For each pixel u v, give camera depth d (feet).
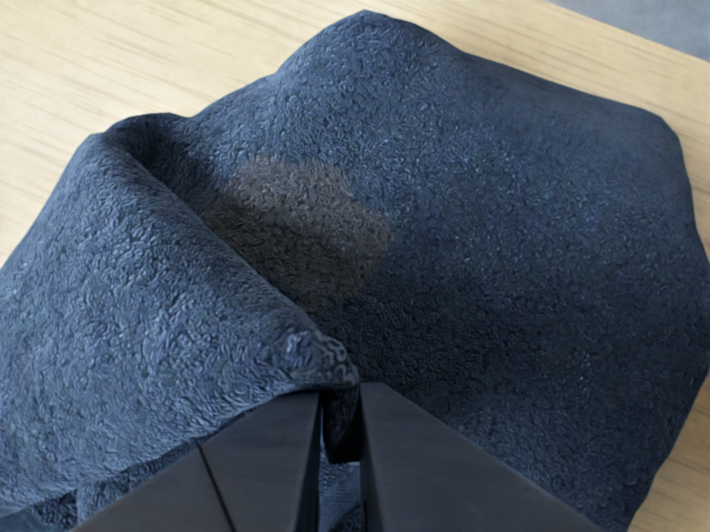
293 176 0.516
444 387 0.499
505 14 0.682
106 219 0.450
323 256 0.511
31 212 0.605
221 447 0.250
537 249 0.526
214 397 0.359
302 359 0.354
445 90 0.530
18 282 0.485
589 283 0.515
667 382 0.476
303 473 0.218
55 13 0.666
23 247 0.507
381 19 0.536
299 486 0.205
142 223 0.440
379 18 0.537
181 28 0.665
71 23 0.663
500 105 0.537
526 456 0.475
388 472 0.220
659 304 0.503
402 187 0.525
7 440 0.448
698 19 4.175
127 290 0.415
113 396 0.400
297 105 0.530
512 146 0.531
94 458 0.421
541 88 0.617
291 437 0.266
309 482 0.255
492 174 0.531
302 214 0.512
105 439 0.414
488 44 0.671
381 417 0.303
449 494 0.199
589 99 0.627
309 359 0.353
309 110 0.526
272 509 0.185
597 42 0.676
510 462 0.477
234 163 0.528
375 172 0.525
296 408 0.322
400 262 0.521
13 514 0.494
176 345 0.382
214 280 0.406
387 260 0.520
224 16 0.671
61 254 0.463
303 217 0.512
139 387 0.389
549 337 0.502
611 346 0.494
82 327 0.424
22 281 0.481
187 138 0.572
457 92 0.532
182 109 0.640
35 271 0.475
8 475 0.455
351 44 0.530
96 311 0.422
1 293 0.494
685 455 0.562
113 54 0.655
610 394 0.478
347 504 0.443
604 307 0.508
